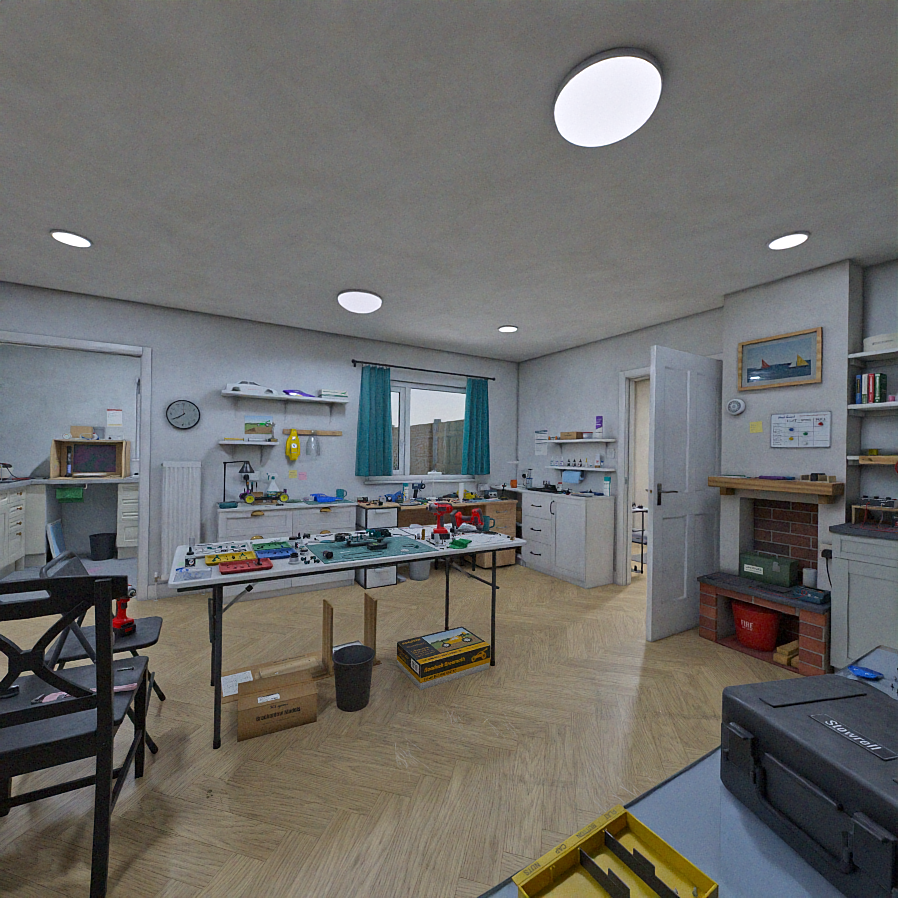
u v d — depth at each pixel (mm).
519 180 1830
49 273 2891
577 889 496
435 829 1401
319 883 1220
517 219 2134
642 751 1787
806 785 528
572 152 1655
